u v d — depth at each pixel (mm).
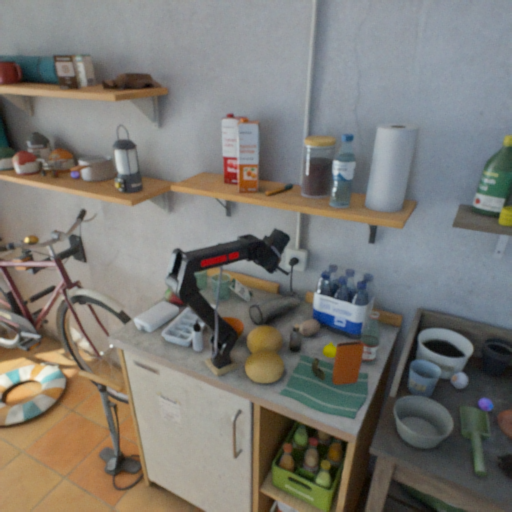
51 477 2055
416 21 1143
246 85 1453
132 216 2039
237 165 1494
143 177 1860
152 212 1961
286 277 1743
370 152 1351
